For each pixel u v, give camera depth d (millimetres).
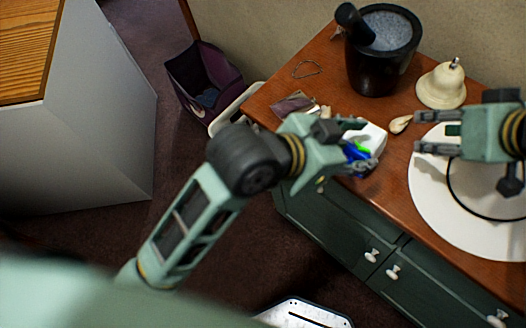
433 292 870
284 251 1487
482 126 458
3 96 978
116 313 96
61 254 202
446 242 637
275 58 1392
